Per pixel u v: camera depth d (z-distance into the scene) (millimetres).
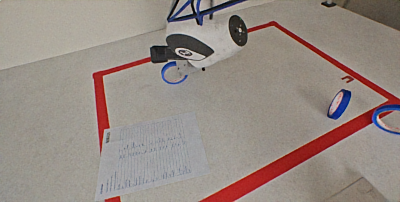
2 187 474
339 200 422
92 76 754
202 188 458
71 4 750
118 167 499
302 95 650
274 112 605
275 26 976
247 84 695
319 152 510
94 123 598
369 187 438
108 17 841
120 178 479
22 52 791
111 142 550
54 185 473
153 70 766
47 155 529
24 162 517
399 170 472
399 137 533
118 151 530
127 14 868
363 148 514
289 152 513
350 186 441
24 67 809
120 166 500
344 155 502
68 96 683
